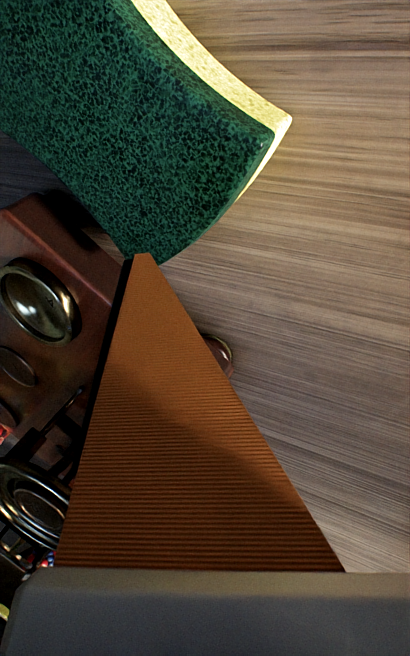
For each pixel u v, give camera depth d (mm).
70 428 241
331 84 108
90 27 100
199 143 107
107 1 95
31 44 111
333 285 146
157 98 104
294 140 121
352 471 205
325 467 214
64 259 163
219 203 115
